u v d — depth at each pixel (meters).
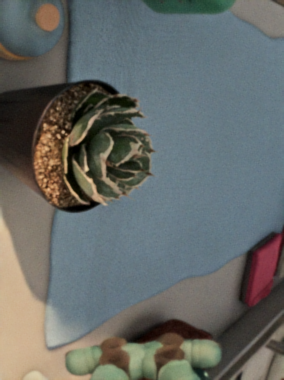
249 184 0.833
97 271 0.533
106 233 0.528
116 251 0.552
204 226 0.727
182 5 0.285
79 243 0.493
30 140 0.285
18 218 0.422
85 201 0.308
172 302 0.718
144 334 0.674
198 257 0.737
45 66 0.400
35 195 0.431
